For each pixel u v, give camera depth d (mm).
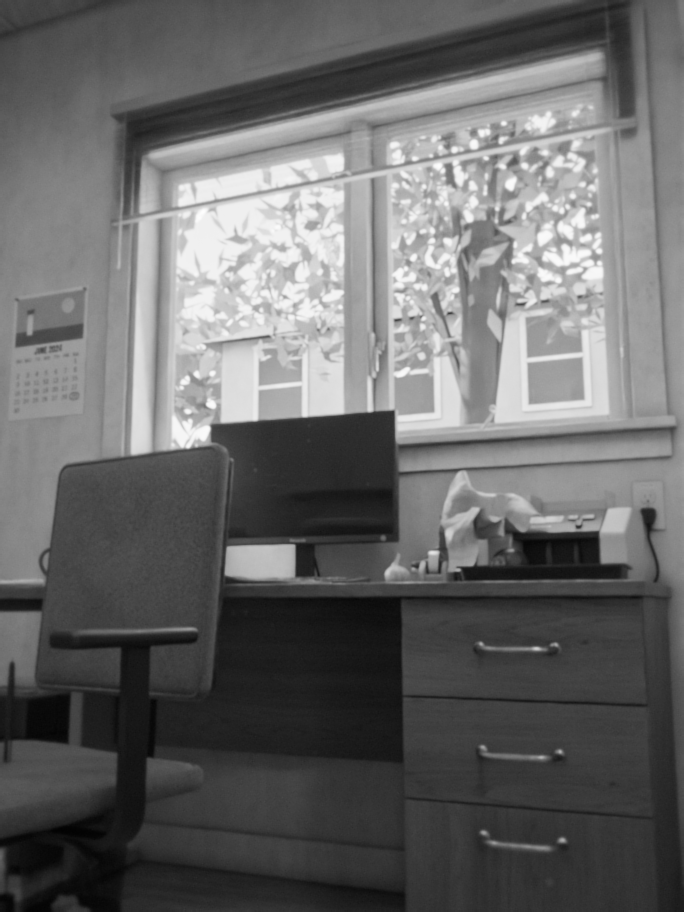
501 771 1513
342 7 2692
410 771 1572
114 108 2879
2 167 3134
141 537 1608
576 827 1455
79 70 3061
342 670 2218
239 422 2396
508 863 1487
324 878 2314
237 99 2791
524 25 2418
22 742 1576
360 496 2251
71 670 1634
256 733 2281
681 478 2135
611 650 1474
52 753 1470
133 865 2479
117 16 3031
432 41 2505
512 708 1521
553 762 1483
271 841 2384
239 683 2319
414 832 1554
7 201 3101
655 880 1401
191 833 2476
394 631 2181
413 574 2353
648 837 1413
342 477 2274
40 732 2444
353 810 2323
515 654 1532
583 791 1459
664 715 1784
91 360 2862
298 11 2751
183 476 1571
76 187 2991
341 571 2432
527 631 1530
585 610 1499
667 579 2114
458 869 1517
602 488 2201
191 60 2882
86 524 1697
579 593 1487
